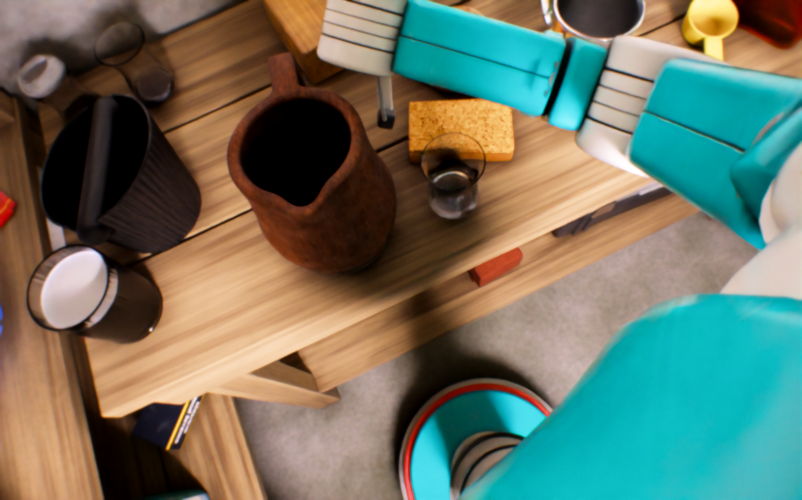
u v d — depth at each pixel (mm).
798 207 140
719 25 581
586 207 618
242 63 640
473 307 1125
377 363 1104
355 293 526
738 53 579
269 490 1242
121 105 497
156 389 512
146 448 894
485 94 346
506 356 1297
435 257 531
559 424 117
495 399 1121
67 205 510
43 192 485
